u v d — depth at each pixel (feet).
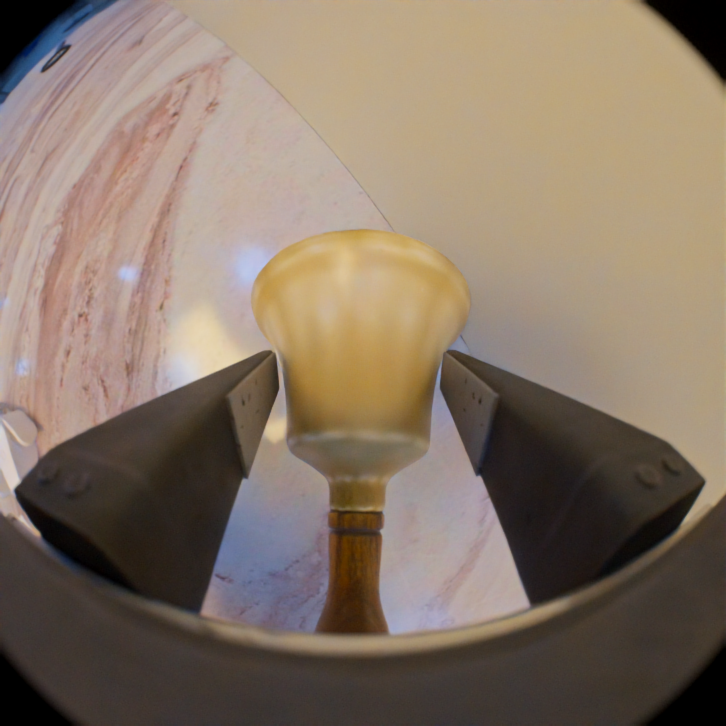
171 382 0.576
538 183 0.244
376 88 0.320
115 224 0.511
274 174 0.573
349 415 0.250
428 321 0.293
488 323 0.535
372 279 0.270
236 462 0.205
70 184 0.453
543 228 0.283
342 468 0.266
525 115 0.190
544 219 0.272
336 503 0.267
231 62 0.500
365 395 0.256
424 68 0.230
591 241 0.231
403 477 0.683
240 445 0.207
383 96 0.326
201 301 0.574
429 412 0.294
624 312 0.238
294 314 0.291
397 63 0.249
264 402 0.275
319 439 0.252
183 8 0.347
